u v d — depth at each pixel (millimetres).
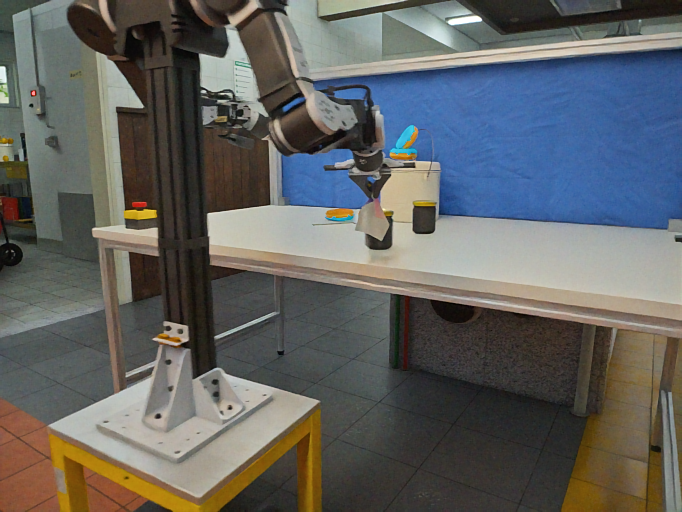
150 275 3290
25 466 1480
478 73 1701
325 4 4433
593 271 932
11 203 5564
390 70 1803
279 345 2333
